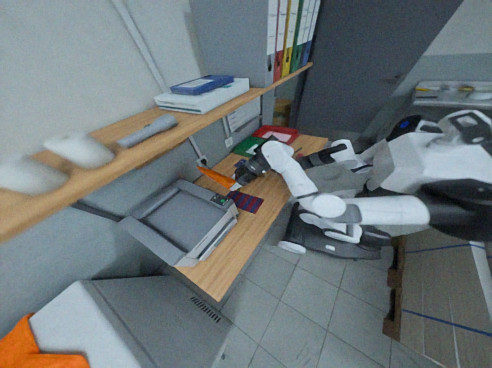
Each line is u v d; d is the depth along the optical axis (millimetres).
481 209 300
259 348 927
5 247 474
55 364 431
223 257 691
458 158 400
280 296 1093
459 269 739
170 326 652
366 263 1183
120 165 333
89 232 659
